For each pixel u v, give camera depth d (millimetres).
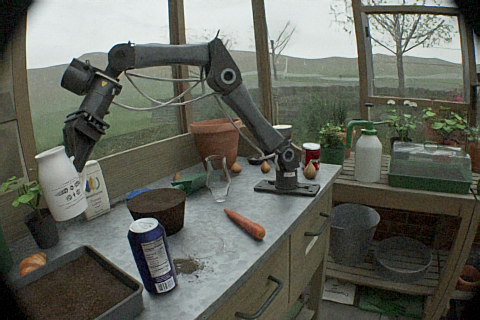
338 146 1145
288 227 564
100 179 662
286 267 682
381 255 1272
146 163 906
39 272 340
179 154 1038
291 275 717
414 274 986
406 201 849
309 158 884
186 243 528
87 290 323
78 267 379
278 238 526
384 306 1141
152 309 341
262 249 490
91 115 443
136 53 496
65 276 350
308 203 668
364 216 1346
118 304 287
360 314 1179
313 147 880
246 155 1167
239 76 594
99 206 662
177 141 1022
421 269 980
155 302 357
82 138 463
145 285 368
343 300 1259
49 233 489
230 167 1006
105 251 496
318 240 906
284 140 701
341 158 1066
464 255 734
